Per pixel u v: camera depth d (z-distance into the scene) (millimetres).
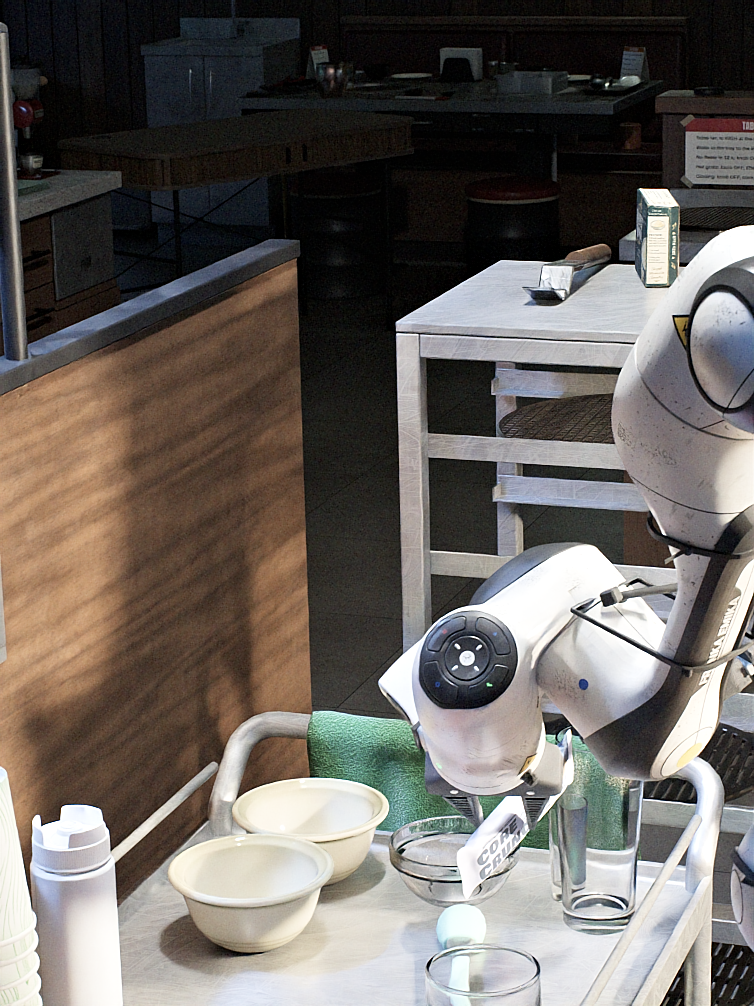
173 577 2700
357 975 2151
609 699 1741
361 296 9666
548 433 2646
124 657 2596
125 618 2592
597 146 10336
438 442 2570
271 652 2984
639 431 1617
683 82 10362
